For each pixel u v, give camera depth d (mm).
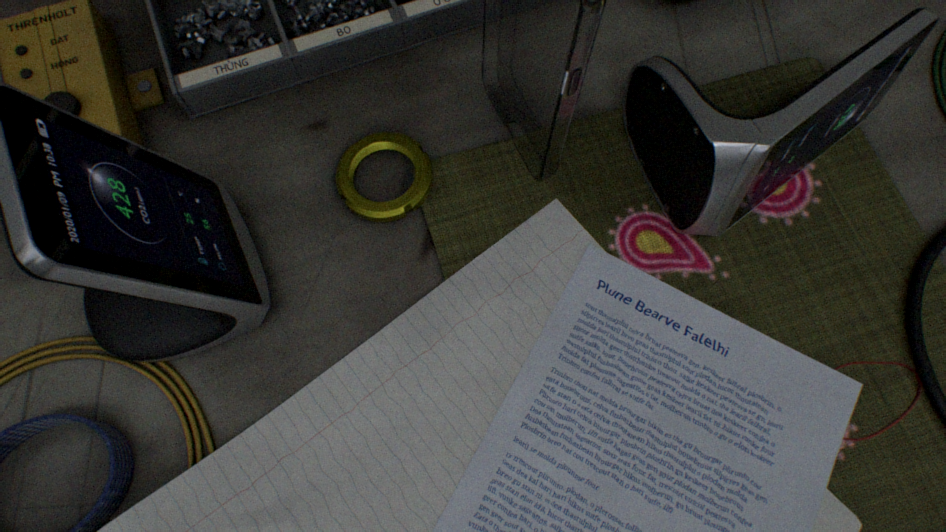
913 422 314
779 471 304
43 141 231
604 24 398
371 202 346
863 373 322
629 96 347
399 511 300
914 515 299
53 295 337
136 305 317
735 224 350
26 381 322
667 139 320
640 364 322
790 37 395
